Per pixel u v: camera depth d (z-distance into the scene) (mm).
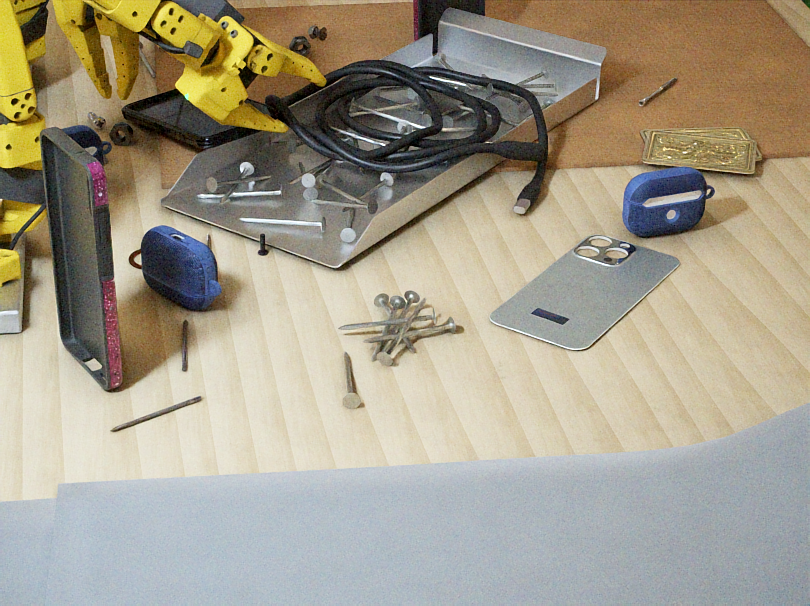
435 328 1124
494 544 934
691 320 1151
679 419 1048
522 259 1222
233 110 1245
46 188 1053
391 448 1017
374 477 987
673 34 1596
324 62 1525
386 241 1242
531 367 1097
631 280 1194
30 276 1190
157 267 1150
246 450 1013
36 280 1185
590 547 933
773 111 1445
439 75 1457
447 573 913
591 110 1442
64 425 1033
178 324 1137
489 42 1503
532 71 1489
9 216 1163
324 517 954
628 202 1234
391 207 1230
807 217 1285
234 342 1118
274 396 1063
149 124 1372
